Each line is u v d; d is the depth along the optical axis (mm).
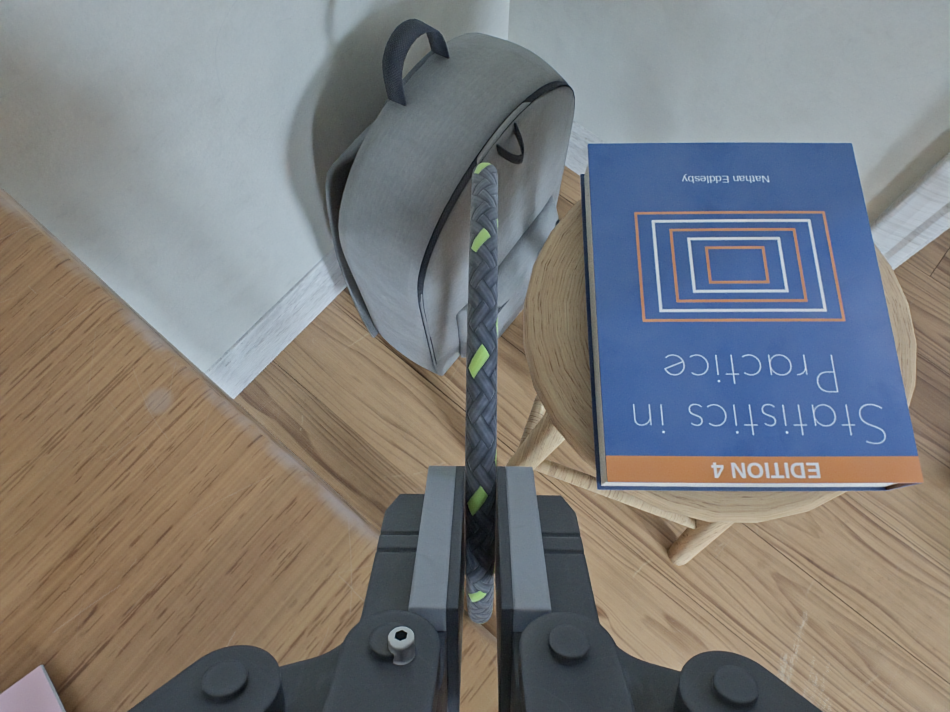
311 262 947
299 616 212
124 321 246
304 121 741
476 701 204
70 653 209
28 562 218
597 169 528
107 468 228
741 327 484
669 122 897
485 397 111
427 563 95
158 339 246
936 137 659
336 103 766
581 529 927
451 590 90
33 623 212
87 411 235
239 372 956
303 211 851
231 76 617
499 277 832
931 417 973
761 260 501
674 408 465
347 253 723
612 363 476
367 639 81
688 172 526
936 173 668
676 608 893
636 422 462
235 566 218
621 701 73
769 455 453
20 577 217
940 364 999
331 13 668
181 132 612
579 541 106
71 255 260
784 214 513
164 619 212
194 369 243
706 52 768
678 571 908
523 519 104
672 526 927
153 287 716
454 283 734
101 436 232
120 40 506
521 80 644
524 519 104
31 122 491
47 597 215
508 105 627
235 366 938
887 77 645
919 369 996
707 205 516
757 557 913
